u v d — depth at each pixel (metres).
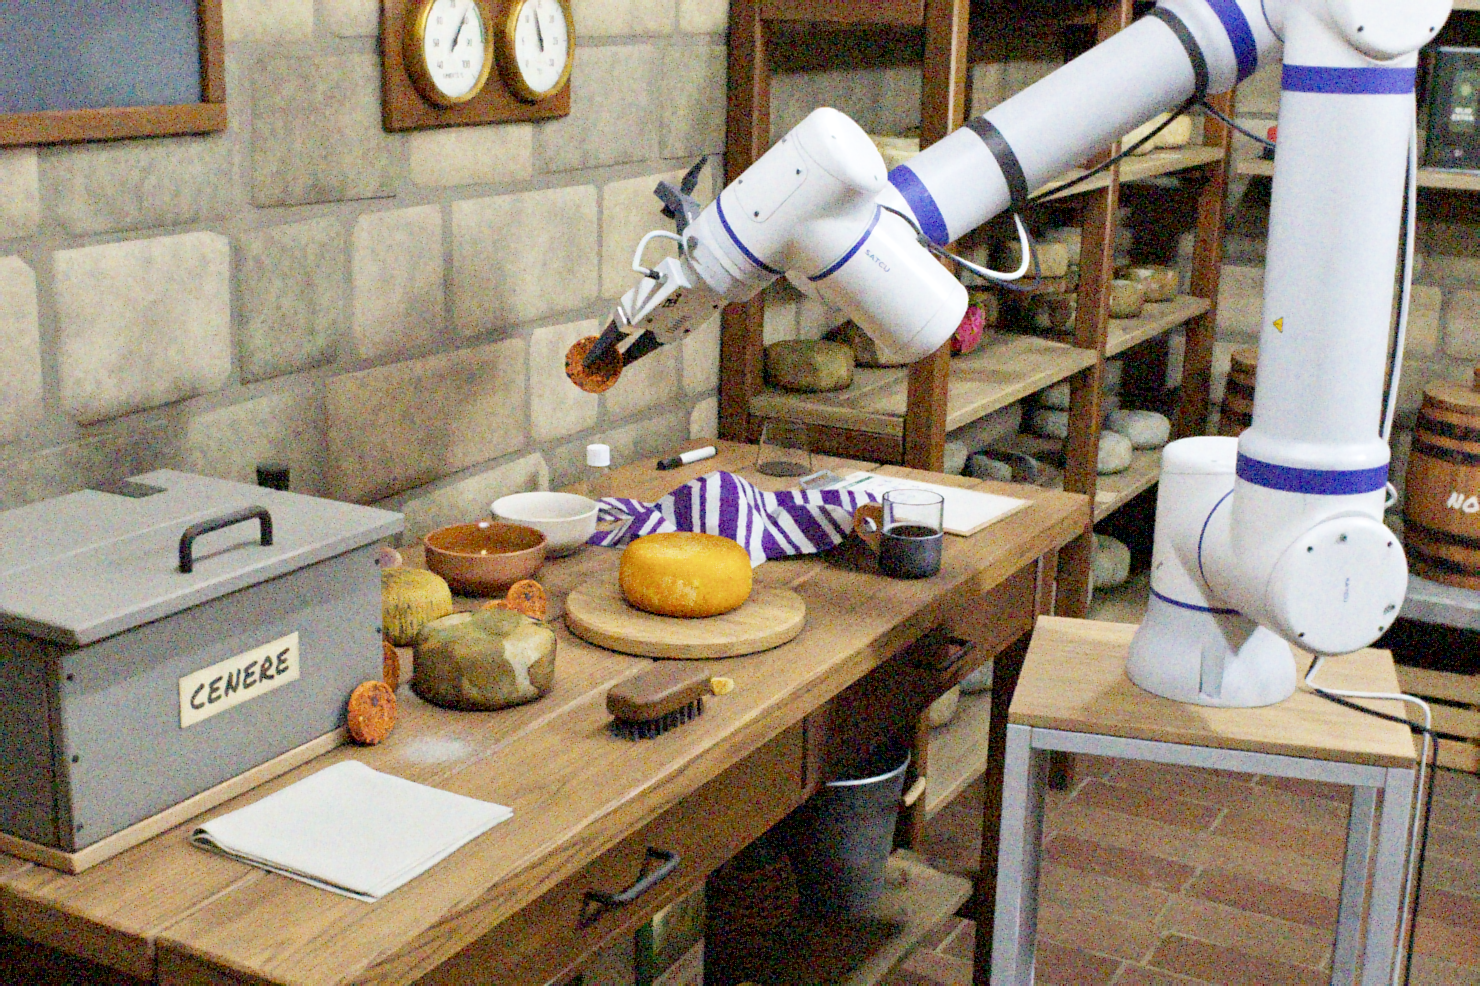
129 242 2.030
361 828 1.659
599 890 1.829
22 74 1.866
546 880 1.654
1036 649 2.406
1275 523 2.030
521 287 2.668
